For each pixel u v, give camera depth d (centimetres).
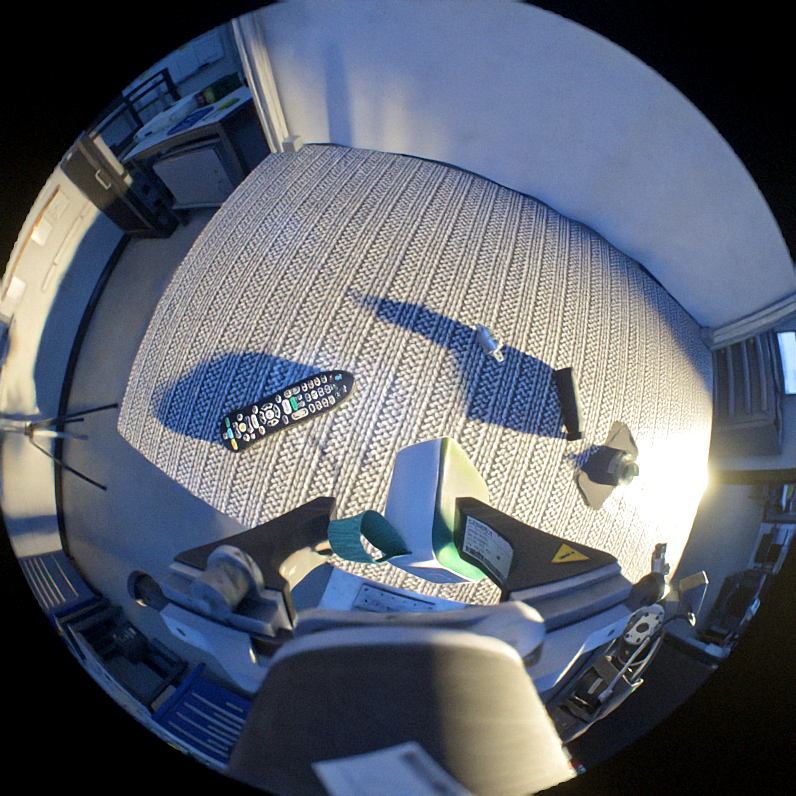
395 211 43.8
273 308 40.4
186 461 36.5
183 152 62.3
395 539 13.0
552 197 43.8
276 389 38.8
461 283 42.3
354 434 38.5
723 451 71.4
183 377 38.3
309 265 41.6
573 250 45.0
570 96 18.0
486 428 39.4
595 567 6.2
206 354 39.0
